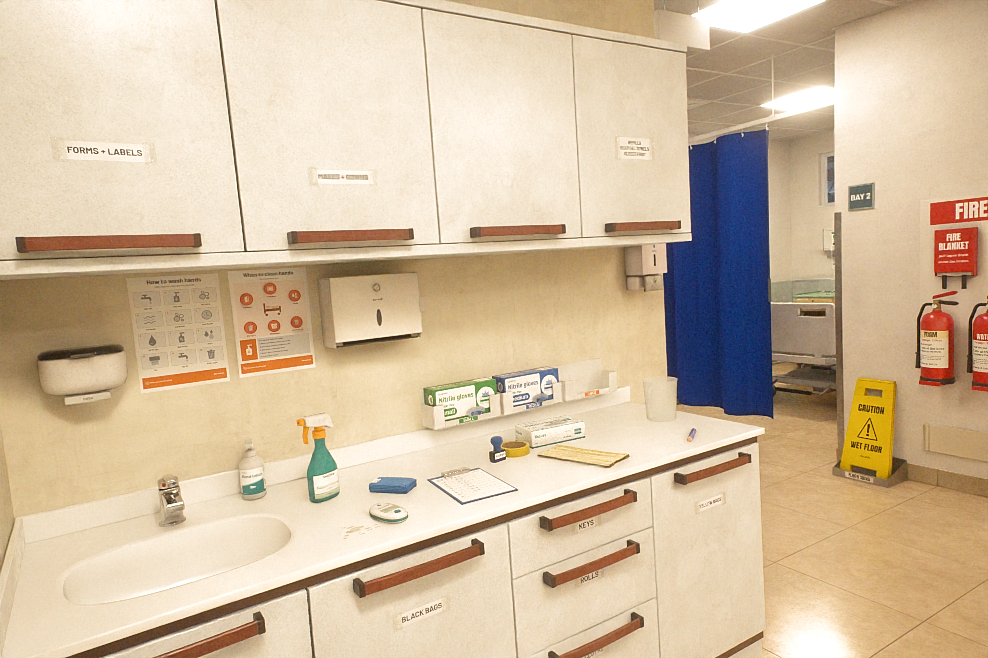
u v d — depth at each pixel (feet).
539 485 5.504
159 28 4.394
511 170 5.962
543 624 5.424
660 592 6.175
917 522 10.834
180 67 4.469
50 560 4.723
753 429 6.791
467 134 5.694
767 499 12.157
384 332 6.199
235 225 4.701
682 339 17.078
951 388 11.962
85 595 4.616
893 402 12.645
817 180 25.118
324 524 4.978
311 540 4.694
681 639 6.365
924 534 10.390
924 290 12.103
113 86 4.270
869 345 13.069
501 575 5.167
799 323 18.278
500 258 7.308
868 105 12.602
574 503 5.544
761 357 15.557
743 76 15.913
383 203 5.302
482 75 5.746
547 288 7.690
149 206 4.406
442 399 6.705
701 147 16.289
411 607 4.746
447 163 5.601
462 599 4.980
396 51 5.301
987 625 7.942
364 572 4.533
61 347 5.145
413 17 5.367
